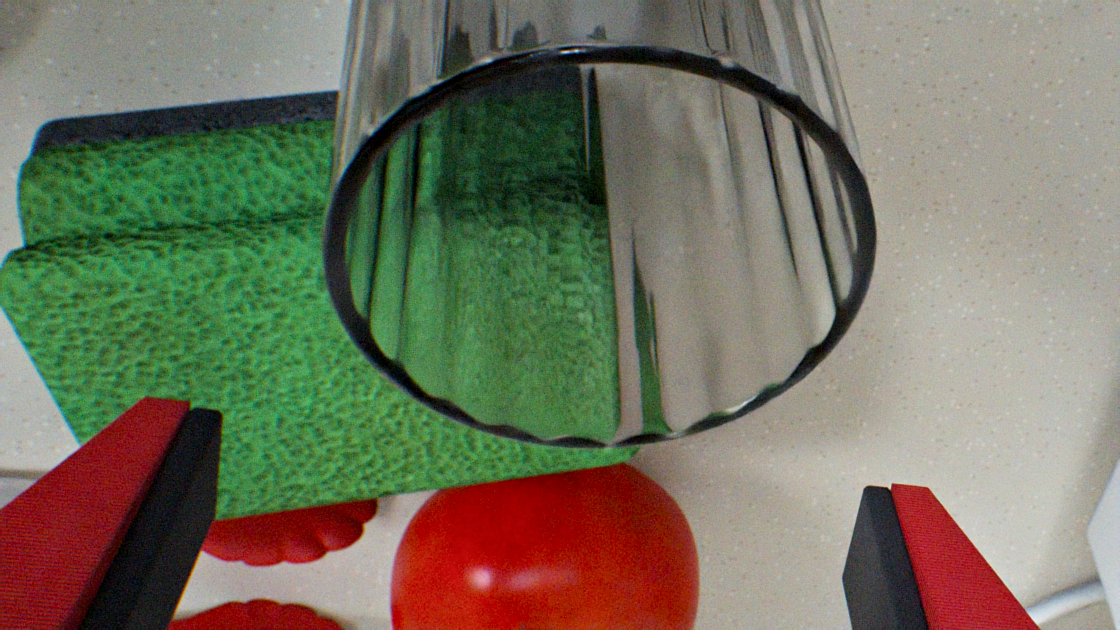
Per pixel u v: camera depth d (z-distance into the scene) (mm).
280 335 275
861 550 115
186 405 105
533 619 335
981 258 353
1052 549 434
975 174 336
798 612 431
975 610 103
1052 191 344
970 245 350
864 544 114
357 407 290
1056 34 315
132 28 276
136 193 277
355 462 299
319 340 277
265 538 333
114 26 275
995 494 412
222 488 297
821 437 384
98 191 276
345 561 381
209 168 279
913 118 323
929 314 362
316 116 286
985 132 329
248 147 281
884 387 376
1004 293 362
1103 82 326
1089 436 403
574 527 338
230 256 262
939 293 358
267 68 287
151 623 92
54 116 285
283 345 276
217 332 271
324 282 269
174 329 269
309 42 285
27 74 278
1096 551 396
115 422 101
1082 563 441
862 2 301
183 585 100
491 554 334
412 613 339
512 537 335
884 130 324
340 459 298
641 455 376
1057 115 330
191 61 283
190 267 262
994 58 316
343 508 342
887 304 358
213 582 377
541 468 310
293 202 280
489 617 334
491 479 310
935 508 115
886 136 325
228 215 278
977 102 323
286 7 279
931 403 383
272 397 284
